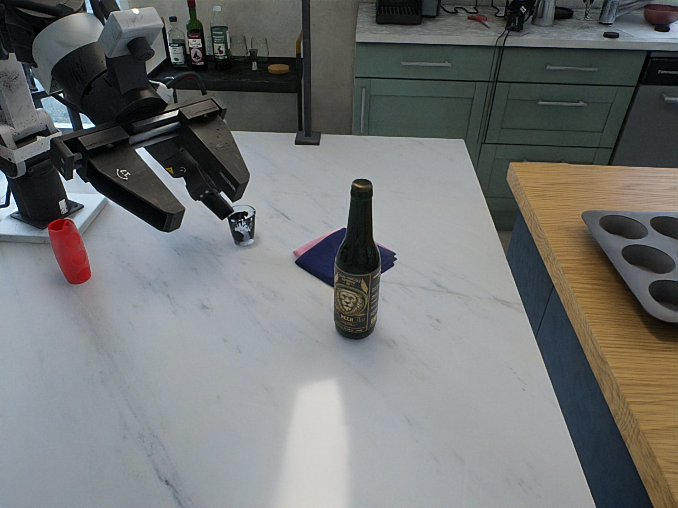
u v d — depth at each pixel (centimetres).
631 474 61.2
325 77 265.6
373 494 53.5
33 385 64.4
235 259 86.2
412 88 206.3
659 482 50.8
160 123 42.7
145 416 60.9
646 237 78.2
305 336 71.9
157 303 77.0
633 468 60.8
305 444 58.1
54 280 81.1
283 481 54.5
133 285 80.4
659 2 234.5
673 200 93.9
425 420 60.9
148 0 249.1
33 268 83.5
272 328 73.1
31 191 87.8
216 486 54.0
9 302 76.8
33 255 86.4
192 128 43.2
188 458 56.6
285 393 63.9
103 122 40.6
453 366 67.8
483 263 86.2
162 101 42.5
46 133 87.5
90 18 42.2
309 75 116.0
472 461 56.7
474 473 55.5
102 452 57.0
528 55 196.3
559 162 221.5
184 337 71.4
